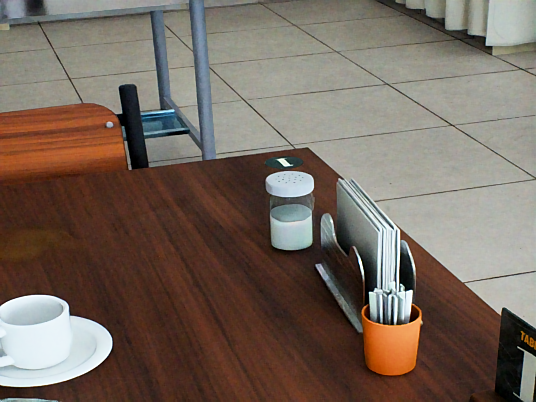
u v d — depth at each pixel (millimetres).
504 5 4001
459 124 3370
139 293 958
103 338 860
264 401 789
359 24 4689
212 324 900
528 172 2964
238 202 1149
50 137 1291
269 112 3551
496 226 2632
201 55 2781
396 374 814
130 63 4200
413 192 2856
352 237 916
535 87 3716
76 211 1141
